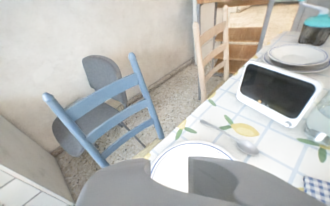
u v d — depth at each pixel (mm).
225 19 953
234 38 1711
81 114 578
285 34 946
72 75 1328
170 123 1575
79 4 1160
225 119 536
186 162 438
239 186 51
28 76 1126
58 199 1021
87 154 1466
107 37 1401
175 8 1798
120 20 1419
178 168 429
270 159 409
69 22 1163
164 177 413
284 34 949
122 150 1431
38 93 1211
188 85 2007
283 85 432
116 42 1478
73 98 1413
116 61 1560
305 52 711
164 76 2136
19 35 1009
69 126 550
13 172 766
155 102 1867
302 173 372
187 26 2058
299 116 427
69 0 1111
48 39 1119
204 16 2032
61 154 1521
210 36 918
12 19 959
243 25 3294
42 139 1371
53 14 1082
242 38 1675
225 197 69
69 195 1164
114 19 1379
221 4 1526
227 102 596
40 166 1072
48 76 1211
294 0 3660
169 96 1906
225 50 1071
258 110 532
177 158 446
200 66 897
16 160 857
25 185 833
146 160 96
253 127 492
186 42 2175
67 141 1016
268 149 430
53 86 1263
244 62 2068
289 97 430
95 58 1062
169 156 449
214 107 588
